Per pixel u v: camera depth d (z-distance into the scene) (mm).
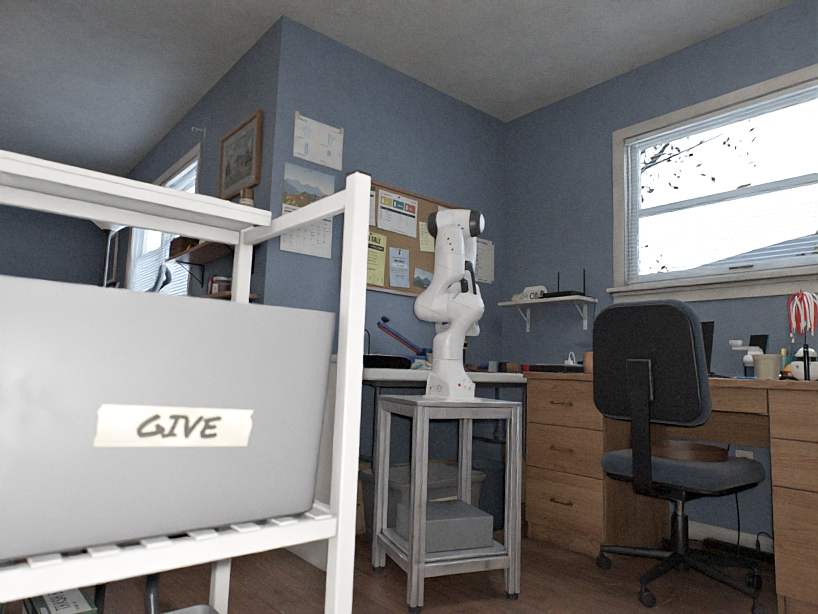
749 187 2545
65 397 507
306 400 669
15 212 5165
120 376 537
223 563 948
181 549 555
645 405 1829
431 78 3183
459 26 2694
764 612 1677
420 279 3104
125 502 538
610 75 3083
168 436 564
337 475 685
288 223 870
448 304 1958
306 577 1915
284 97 2631
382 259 2937
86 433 517
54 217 5366
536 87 3241
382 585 1869
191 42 2910
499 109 3528
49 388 499
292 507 655
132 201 844
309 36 2744
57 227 5377
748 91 2534
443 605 1727
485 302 3463
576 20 2616
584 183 3183
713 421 2423
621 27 2656
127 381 541
